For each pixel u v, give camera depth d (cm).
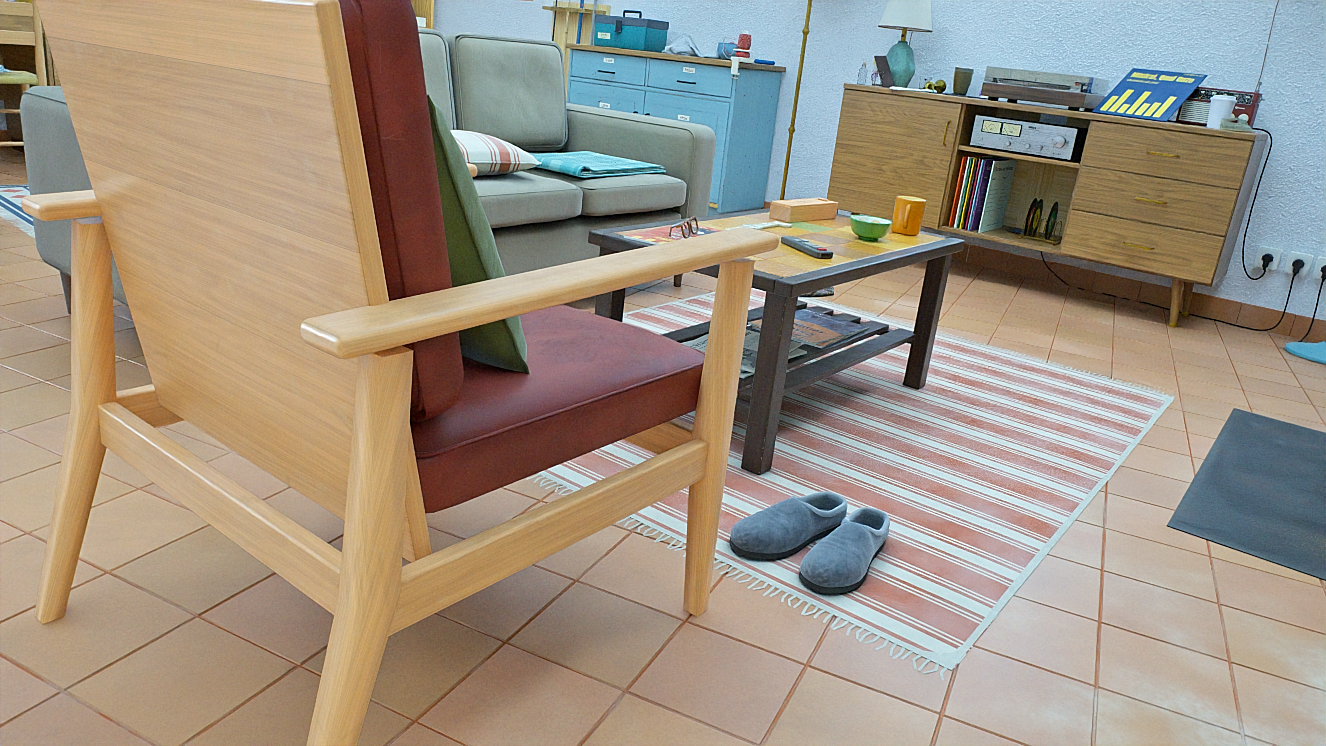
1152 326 368.2
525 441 106.8
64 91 109.6
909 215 246.8
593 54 515.0
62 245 228.6
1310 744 130.5
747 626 144.7
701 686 129.8
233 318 103.5
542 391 113.7
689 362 134.1
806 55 485.3
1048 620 155.0
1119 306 397.4
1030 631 151.3
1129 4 389.2
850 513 184.4
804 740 121.4
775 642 141.4
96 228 118.2
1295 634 158.4
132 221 111.4
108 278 121.0
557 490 181.6
